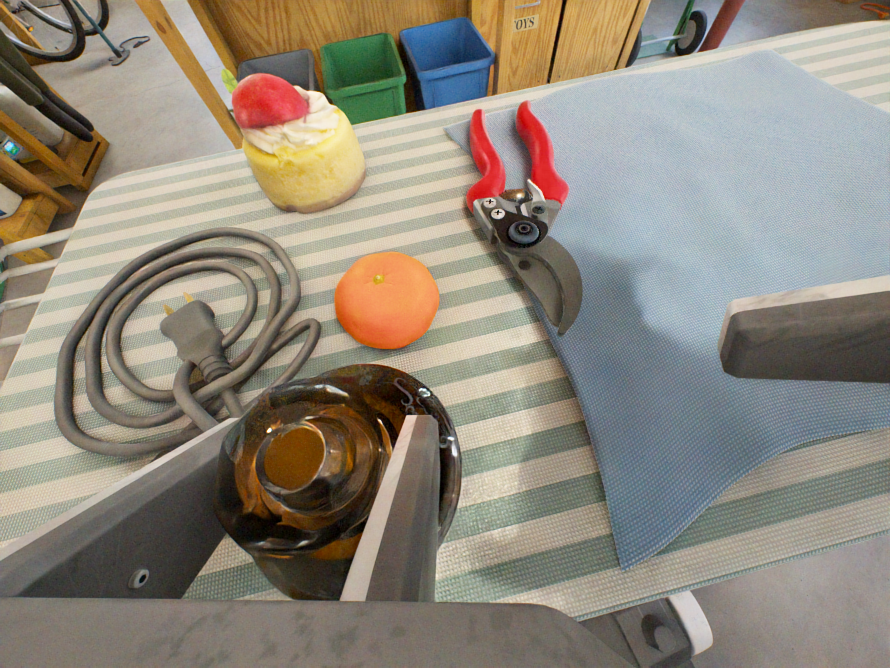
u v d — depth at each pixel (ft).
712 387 0.478
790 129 0.737
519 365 0.522
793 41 0.914
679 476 0.426
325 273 0.644
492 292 0.592
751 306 0.197
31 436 0.528
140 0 2.691
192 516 0.218
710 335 0.517
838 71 0.831
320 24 4.093
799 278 0.555
